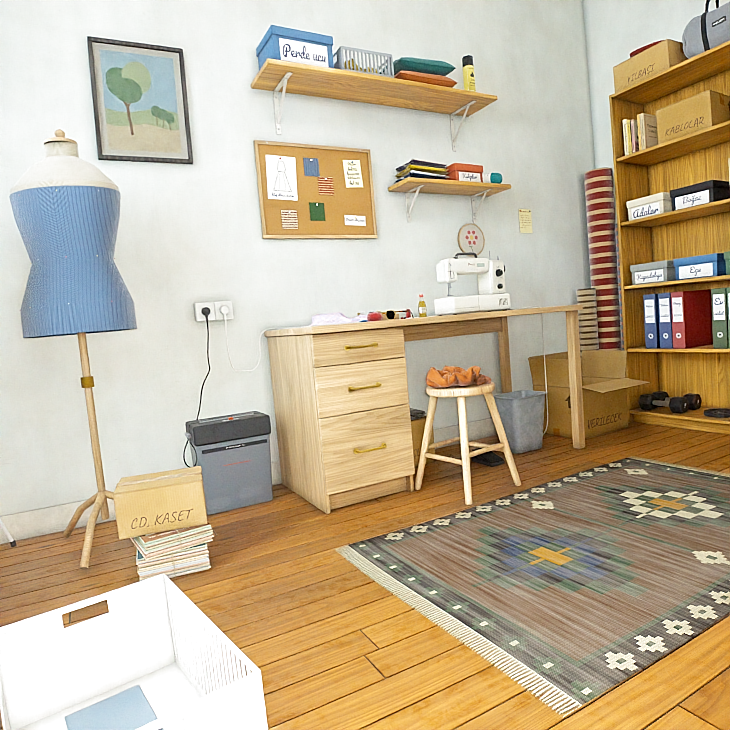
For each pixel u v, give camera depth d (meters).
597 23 3.473
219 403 2.472
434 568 1.581
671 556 1.509
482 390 2.161
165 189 2.331
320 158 2.661
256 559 1.759
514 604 1.343
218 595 1.530
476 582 1.474
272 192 2.549
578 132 3.547
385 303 2.875
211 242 2.433
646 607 1.268
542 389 3.158
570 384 2.780
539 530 1.785
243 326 2.515
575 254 3.559
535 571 1.505
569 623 1.236
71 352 2.176
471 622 1.280
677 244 3.181
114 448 2.264
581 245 3.585
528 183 3.342
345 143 2.737
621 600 1.310
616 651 1.115
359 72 2.509
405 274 2.930
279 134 2.566
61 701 1.065
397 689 1.070
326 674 1.136
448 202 3.053
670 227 3.207
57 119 2.122
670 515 1.800
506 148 3.249
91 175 1.830
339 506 2.200
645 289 3.301
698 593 1.302
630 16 3.264
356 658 1.188
